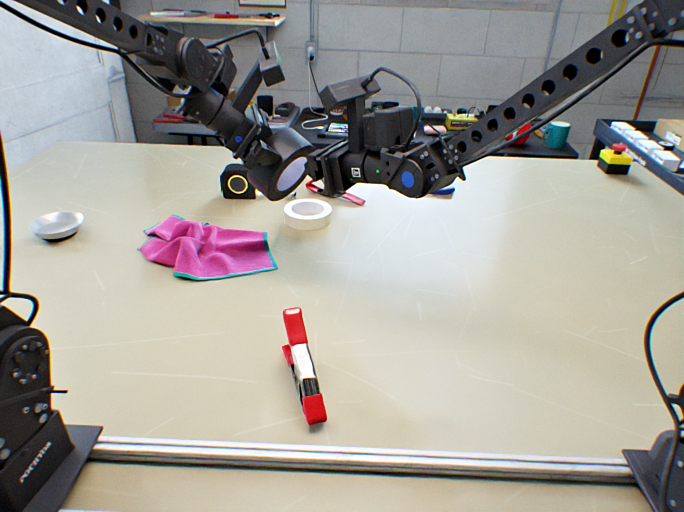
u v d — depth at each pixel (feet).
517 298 3.066
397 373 2.479
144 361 2.503
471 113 8.392
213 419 2.202
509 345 2.685
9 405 1.621
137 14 7.980
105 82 6.727
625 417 2.276
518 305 3.003
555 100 1.746
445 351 2.629
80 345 2.591
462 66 8.019
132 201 4.110
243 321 2.799
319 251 3.492
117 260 3.316
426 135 7.214
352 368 2.501
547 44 7.760
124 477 1.946
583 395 2.386
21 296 1.692
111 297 2.959
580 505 1.898
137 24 1.971
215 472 1.976
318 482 1.951
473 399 2.345
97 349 2.569
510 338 2.735
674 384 2.466
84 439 1.990
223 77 2.574
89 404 2.255
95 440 1.993
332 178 2.650
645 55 7.736
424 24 7.744
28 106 5.600
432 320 2.854
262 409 2.258
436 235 3.744
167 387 2.357
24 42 5.466
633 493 1.948
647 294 3.143
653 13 1.443
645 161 5.625
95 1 1.754
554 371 2.522
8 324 1.653
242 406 2.270
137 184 4.415
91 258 3.329
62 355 2.524
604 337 2.765
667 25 1.383
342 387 2.388
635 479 1.972
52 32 1.756
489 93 8.203
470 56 7.933
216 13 7.849
